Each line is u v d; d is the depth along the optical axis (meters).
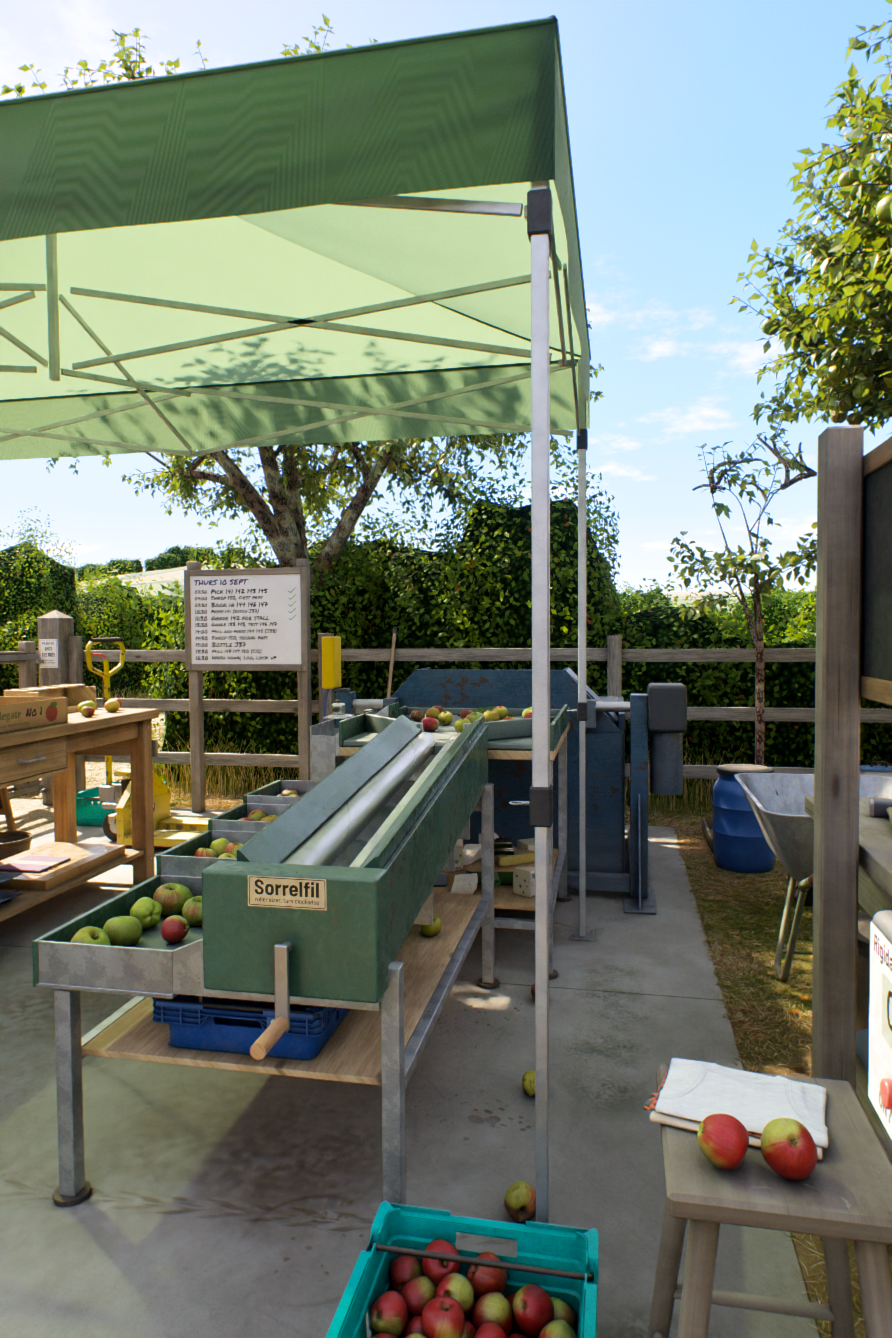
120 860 4.111
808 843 2.982
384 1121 1.759
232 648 5.926
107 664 5.268
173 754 6.337
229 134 1.678
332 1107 2.290
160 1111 2.277
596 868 4.176
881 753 6.148
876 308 3.696
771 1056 2.557
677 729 3.917
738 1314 1.589
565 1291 1.521
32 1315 1.599
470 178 1.583
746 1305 1.288
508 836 4.257
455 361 3.524
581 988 3.038
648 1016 2.814
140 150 1.714
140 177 1.715
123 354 2.813
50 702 3.615
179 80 1.692
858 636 1.775
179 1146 2.121
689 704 6.142
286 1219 1.855
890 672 1.615
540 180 1.563
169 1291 1.655
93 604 14.805
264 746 6.781
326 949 1.641
